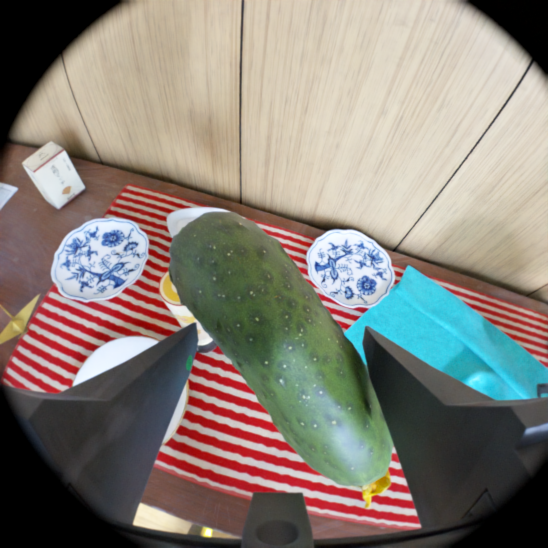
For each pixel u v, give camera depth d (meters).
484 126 0.307
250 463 0.315
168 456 0.304
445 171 0.374
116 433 0.067
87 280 0.385
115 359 0.338
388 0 0.232
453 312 0.453
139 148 0.484
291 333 0.098
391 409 0.097
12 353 0.321
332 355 0.103
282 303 0.099
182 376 0.105
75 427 0.053
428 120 0.324
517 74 0.247
